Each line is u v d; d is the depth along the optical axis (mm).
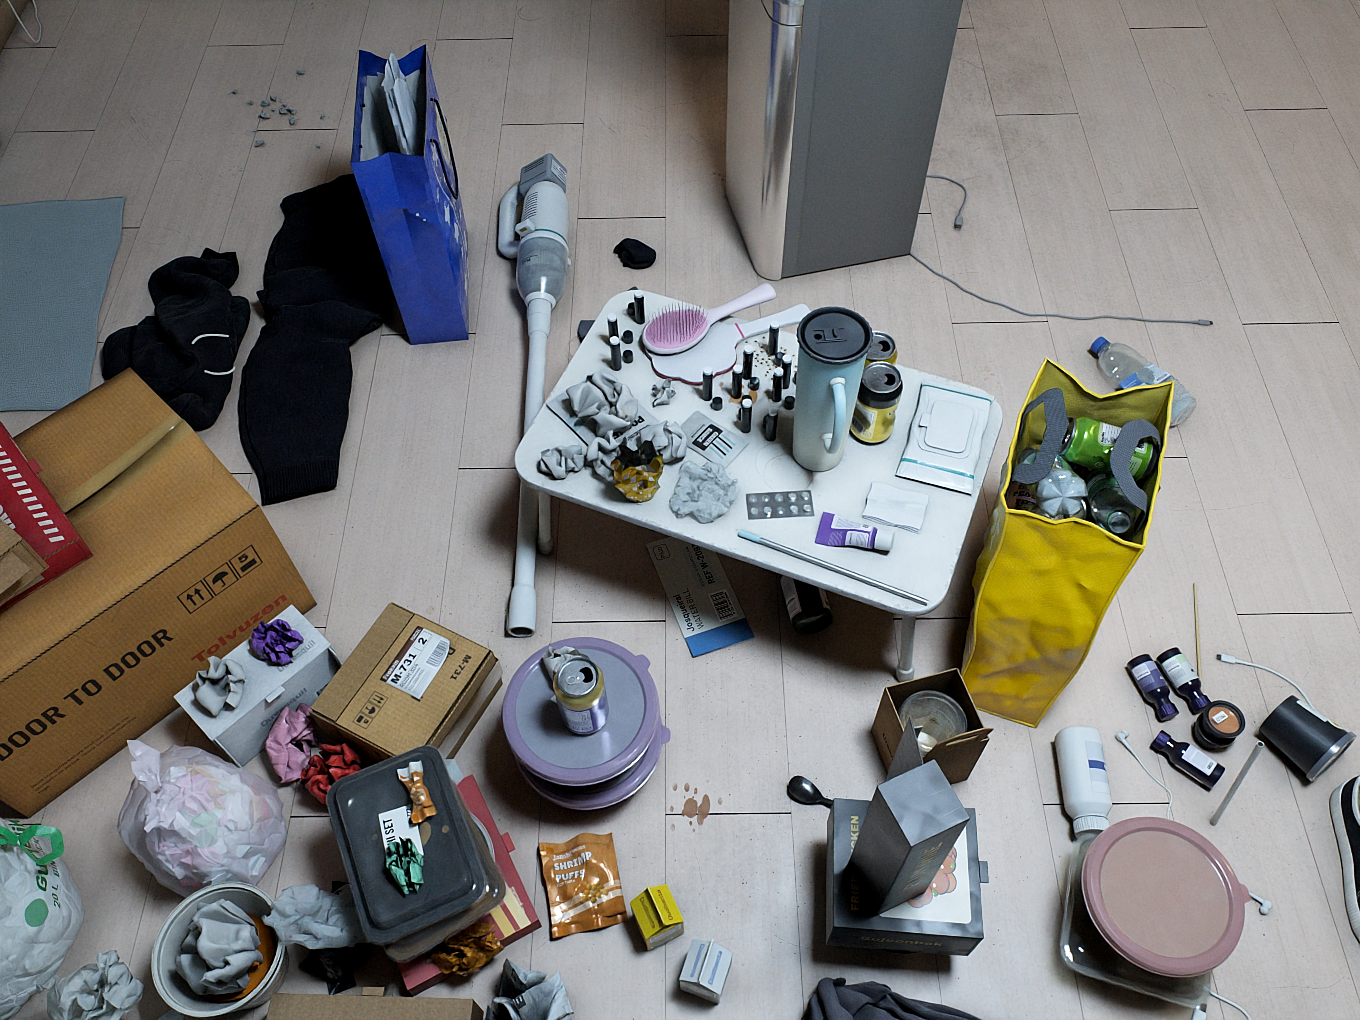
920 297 2211
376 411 2077
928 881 1370
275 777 1691
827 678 1764
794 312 1814
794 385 1744
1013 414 2046
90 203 2399
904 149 2040
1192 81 2566
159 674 1676
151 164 2473
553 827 1641
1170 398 1553
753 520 1607
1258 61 2602
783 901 1577
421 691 1648
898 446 1675
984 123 2498
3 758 1549
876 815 1244
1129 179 2388
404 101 1956
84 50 2709
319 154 2481
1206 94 2540
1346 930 1542
